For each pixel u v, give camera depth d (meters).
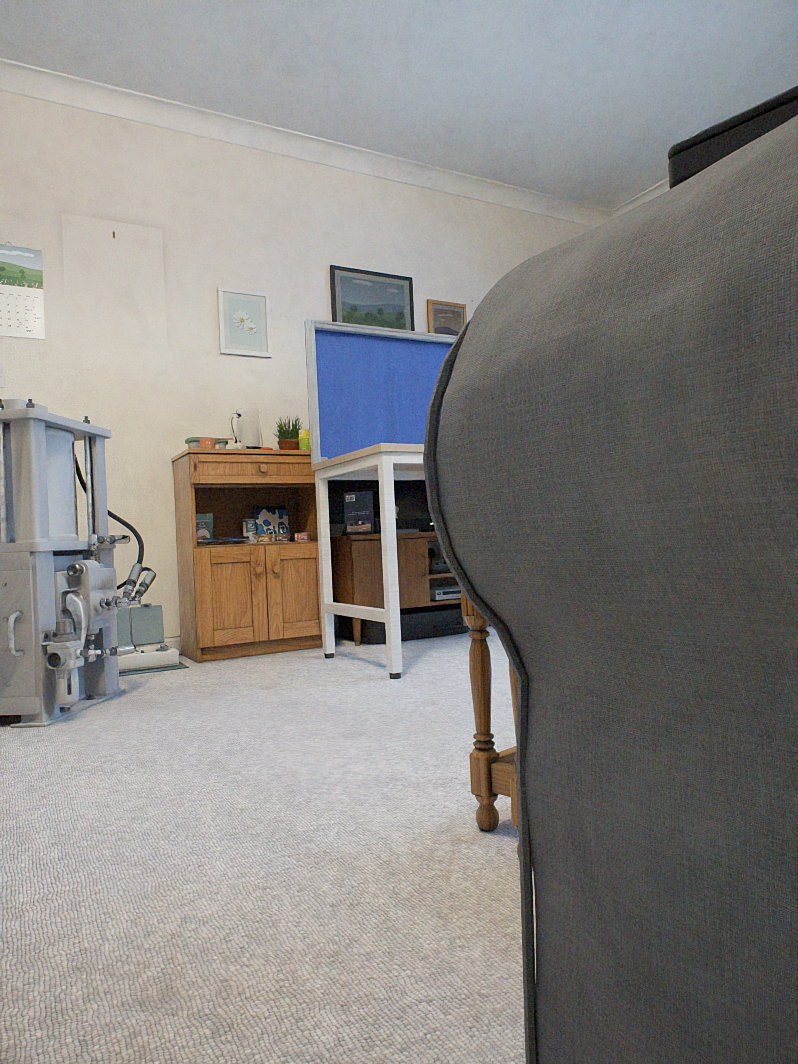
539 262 0.333
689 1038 0.286
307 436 3.122
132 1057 0.638
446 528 0.356
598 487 0.256
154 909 0.901
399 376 3.055
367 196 3.634
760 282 0.199
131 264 3.069
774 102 0.283
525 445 0.287
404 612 3.283
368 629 3.125
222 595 2.877
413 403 3.085
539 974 0.370
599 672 0.319
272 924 0.852
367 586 3.085
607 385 0.245
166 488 3.108
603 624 0.296
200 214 3.219
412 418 3.081
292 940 0.816
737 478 0.208
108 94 3.011
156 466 3.091
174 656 2.774
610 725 0.320
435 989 0.715
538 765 0.363
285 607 3.003
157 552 3.081
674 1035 0.292
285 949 0.798
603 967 0.325
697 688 0.271
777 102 0.282
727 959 0.270
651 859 0.299
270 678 2.438
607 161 3.772
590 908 0.333
